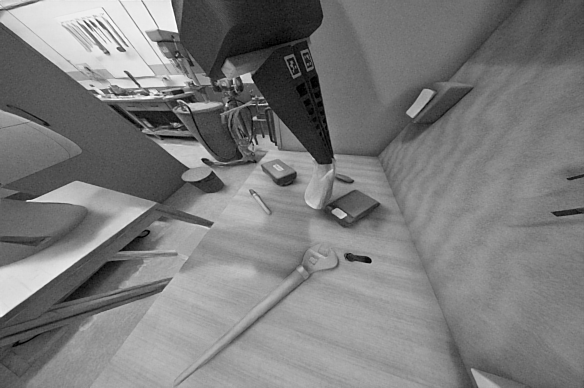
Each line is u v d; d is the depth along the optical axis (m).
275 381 0.147
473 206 0.174
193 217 0.478
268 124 0.479
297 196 0.349
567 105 0.123
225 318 0.186
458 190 0.195
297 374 0.150
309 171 0.426
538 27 0.154
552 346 0.105
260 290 0.208
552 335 0.106
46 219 0.272
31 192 0.722
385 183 0.368
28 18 1.649
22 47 0.623
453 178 0.206
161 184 1.356
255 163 1.884
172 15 1.372
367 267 0.223
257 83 0.086
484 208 0.163
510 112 0.160
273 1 0.055
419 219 0.247
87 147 0.865
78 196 0.380
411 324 0.173
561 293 0.106
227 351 0.165
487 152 0.173
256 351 0.164
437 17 0.201
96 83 2.326
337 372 0.150
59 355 0.669
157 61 1.802
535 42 0.153
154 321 0.188
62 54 1.977
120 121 0.979
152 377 0.153
